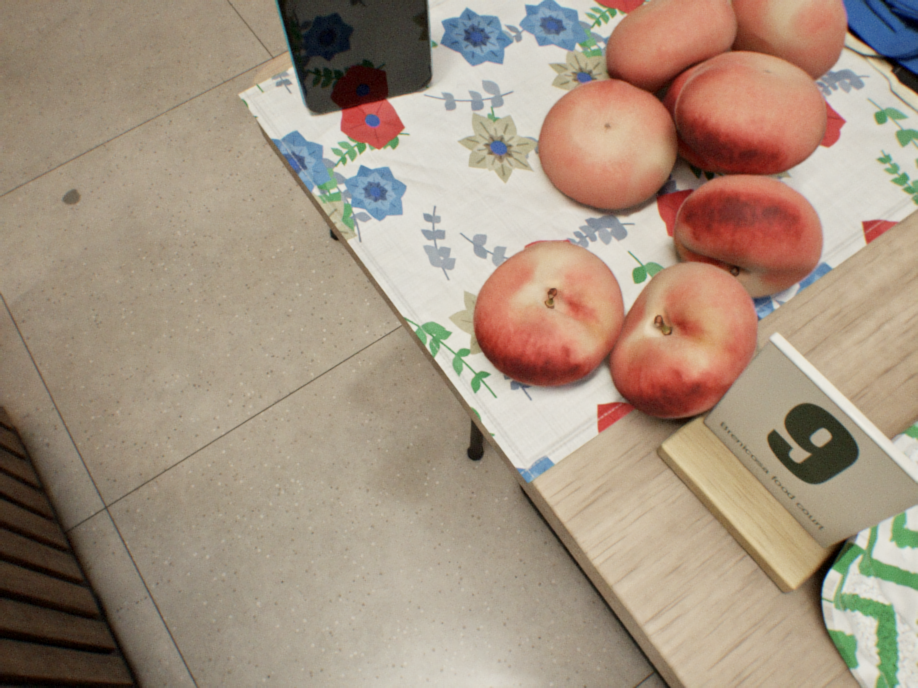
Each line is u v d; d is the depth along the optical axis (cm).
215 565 106.3
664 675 33.6
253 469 111.9
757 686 31.6
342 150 43.1
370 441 113.5
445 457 112.4
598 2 47.6
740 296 32.5
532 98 44.5
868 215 40.9
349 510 109.3
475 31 46.7
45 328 121.8
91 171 134.4
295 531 108.2
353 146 43.2
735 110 32.9
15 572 82.6
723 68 34.0
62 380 118.0
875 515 28.0
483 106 44.2
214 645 102.0
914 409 36.5
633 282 39.4
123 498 110.3
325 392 116.7
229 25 148.4
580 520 34.5
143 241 128.3
